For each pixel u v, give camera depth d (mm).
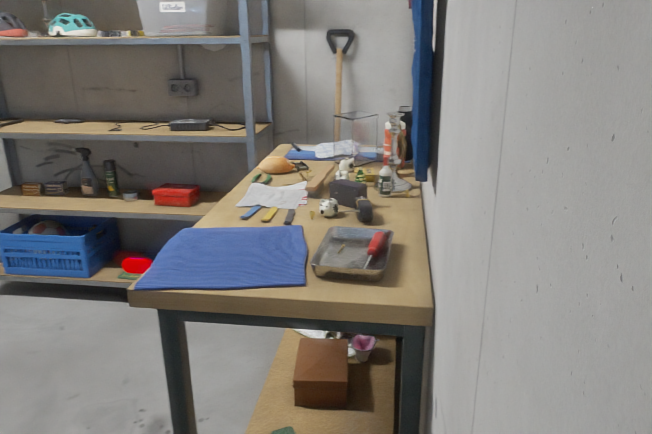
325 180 1708
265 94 2655
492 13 456
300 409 1652
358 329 1000
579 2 231
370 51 2516
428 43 963
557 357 243
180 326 1066
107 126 2607
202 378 2154
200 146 2795
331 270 1022
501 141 395
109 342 2410
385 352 1938
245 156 2778
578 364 216
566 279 235
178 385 1099
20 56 2772
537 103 295
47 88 2810
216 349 2349
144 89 2736
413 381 1015
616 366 179
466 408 521
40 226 2826
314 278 1036
